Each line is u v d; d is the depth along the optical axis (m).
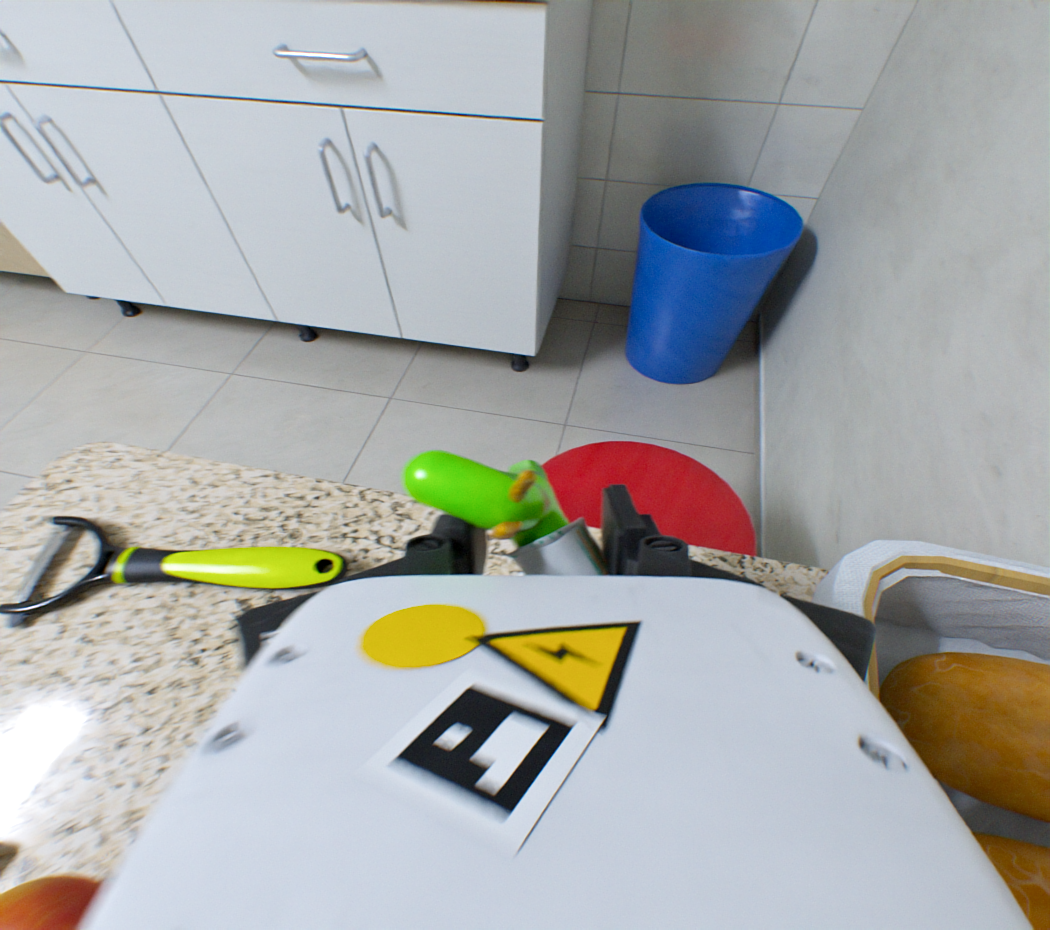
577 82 1.066
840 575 0.240
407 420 1.375
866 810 0.060
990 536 0.502
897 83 0.953
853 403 0.845
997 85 0.651
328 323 1.383
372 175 0.965
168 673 0.284
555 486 0.705
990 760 0.213
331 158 0.991
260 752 0.069
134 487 0.358
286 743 0.070
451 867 0.052
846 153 1.139
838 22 0.991
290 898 0.051
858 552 0.247
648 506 0.682
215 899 0.052
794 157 1.197
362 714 0.074
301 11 0.800
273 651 0.092
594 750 0.066
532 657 0.084
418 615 0.098
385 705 0.075
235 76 0.902
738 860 0.053
